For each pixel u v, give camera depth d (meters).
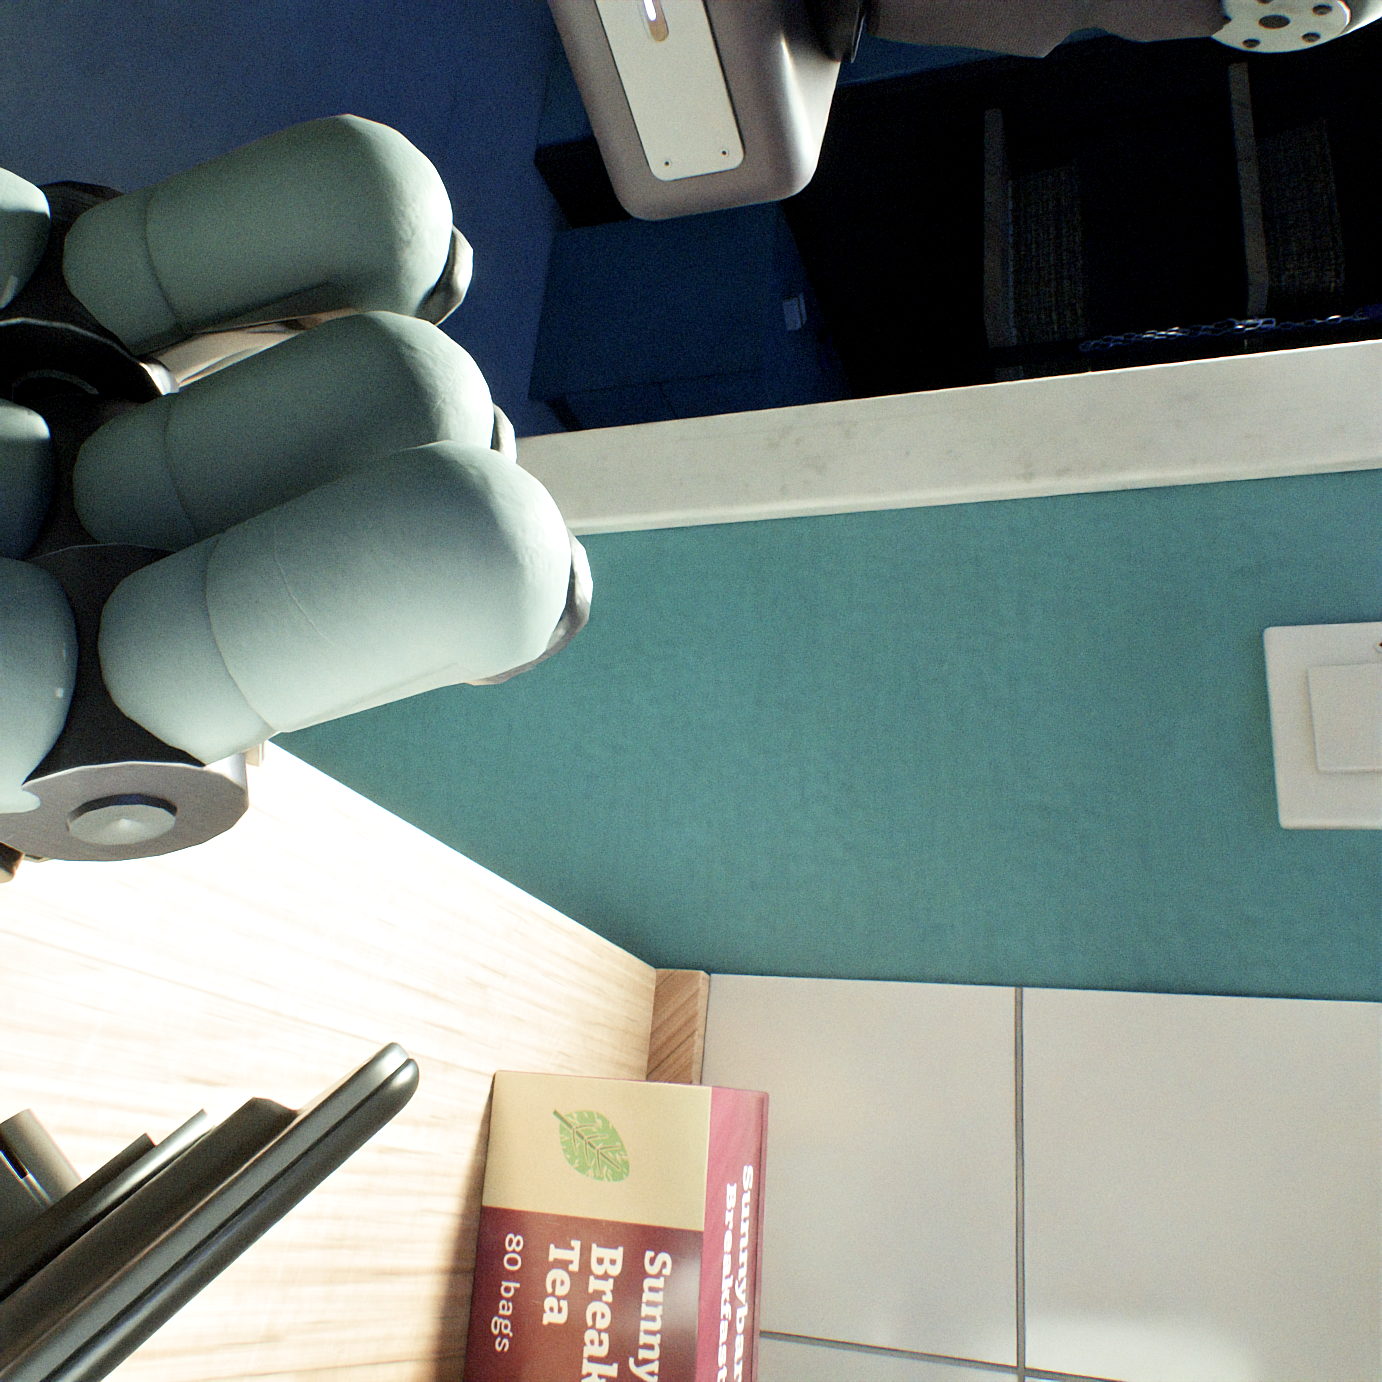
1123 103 2.353
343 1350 0.349
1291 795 0.527
